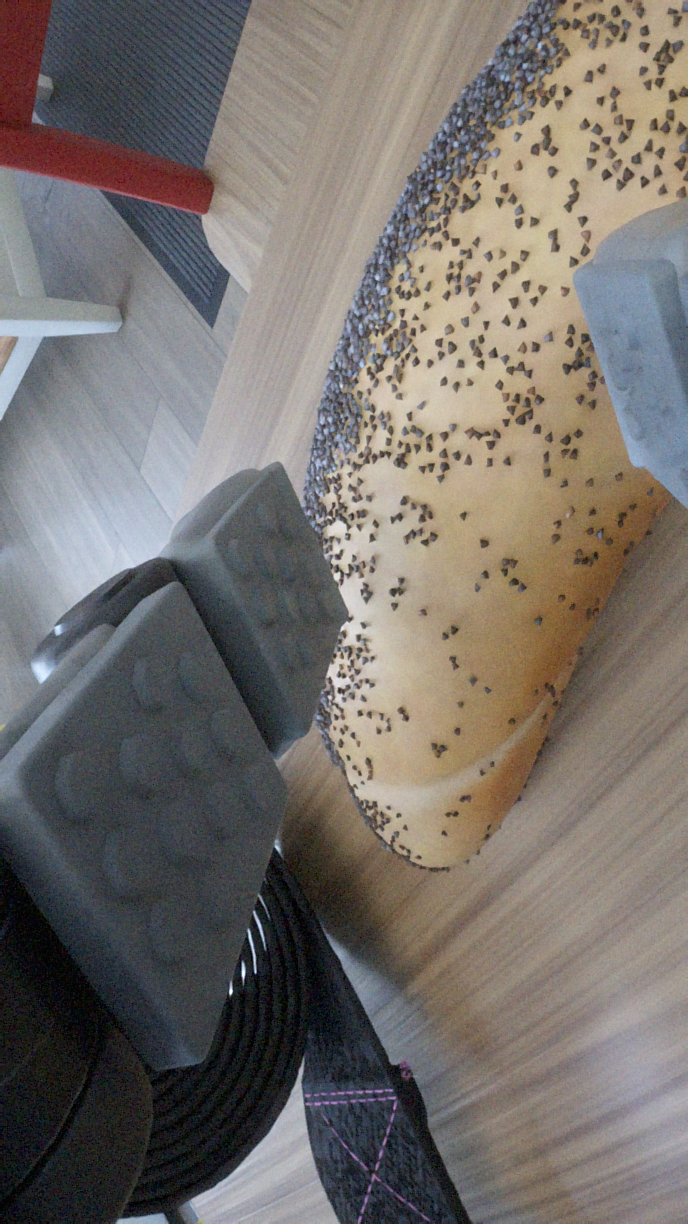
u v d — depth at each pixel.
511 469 0.079
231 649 0.055
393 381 0.085
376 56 0.125
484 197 0.073
